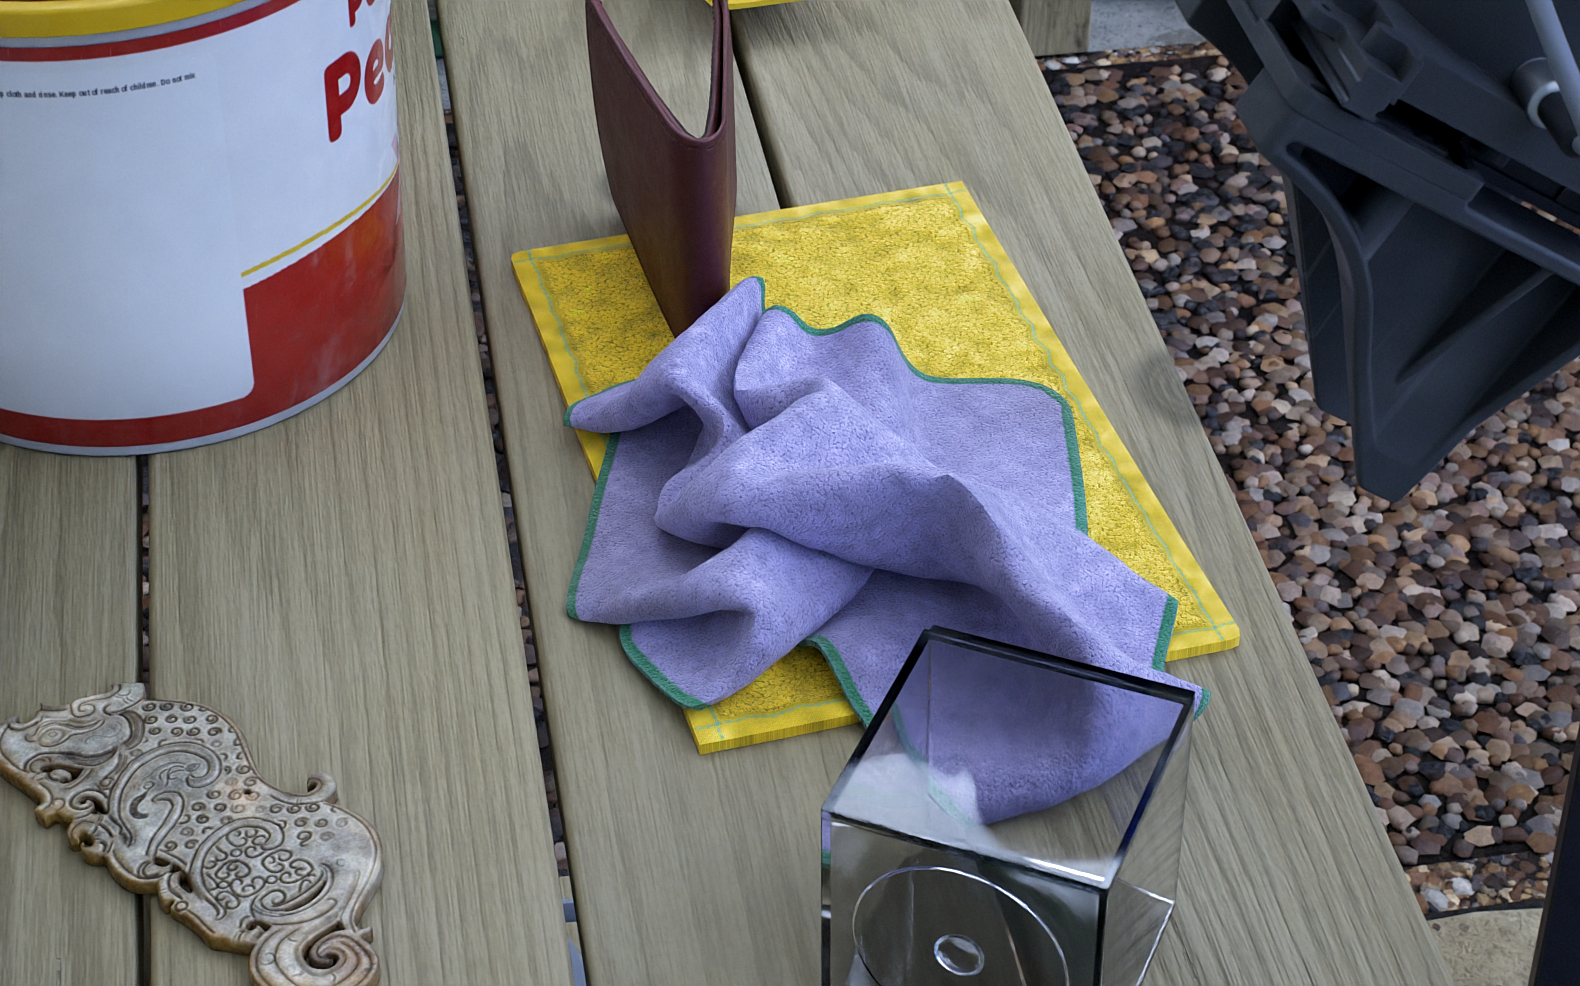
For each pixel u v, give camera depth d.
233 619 0.964
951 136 1.191
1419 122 0.667
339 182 1.015
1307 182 0.644
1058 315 1.095
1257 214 2.736
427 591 0.975
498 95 1.215
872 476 0.926
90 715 0.921
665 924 0.861
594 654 0.951
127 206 0.969
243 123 0.969
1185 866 0.878
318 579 0.980
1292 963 0.849
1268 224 2.731
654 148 1.042
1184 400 1.055
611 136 1.102
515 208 1.150
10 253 0.980
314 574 0.981
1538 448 2.473
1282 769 0.910
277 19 0.959
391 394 1.058
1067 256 1.125
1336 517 2.394
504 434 1.044
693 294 1.048
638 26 1.258
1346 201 0.665
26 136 0.950
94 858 0.876
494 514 1.006
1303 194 0.712
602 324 1.084
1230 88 2.907
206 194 0.976
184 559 0.987
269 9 0.954
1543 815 2.134
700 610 0.934
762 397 0.981
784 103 1.210
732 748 0.917
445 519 1.004
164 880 0.867
